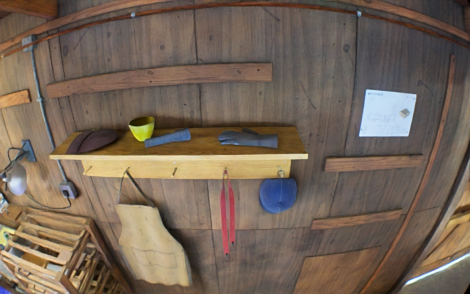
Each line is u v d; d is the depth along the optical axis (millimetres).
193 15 820
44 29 817
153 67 916
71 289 964
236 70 891
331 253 1371
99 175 1148
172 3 799
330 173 1095
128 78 920
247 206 1203
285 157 815
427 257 1571
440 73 815
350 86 904
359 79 886
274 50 866
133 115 1013
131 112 1007
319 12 782
